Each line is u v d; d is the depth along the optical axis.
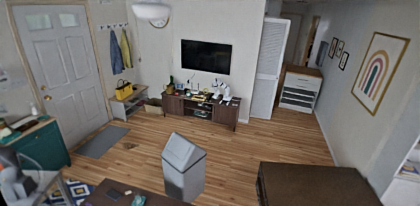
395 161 1.796
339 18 3.775
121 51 3.304
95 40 2.919
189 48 3.395
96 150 2.819
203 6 3.109
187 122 3.676
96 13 2.869
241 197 2.303
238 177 2.575
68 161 2.450
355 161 2.386
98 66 3.064
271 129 3.661
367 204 1.844
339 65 3.378
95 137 3.078
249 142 3.265
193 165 1.941
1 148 1.332
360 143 2.346
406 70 1.783
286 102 4.472
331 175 2.153
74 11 2.536
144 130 3.352
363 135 2.311
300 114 4.270
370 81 2.334
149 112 3.872
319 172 2.182
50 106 2.439
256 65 3.395
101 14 2.958
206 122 3.724
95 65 3.014
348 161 2.553
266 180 2.032
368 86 2.360
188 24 3.294
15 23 1.930
